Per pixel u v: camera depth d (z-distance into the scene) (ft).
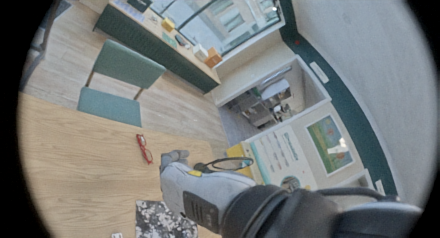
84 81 2.848
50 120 0.681
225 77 11.157
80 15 2.824
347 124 6.208
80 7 2.792
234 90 10.411
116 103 2.354
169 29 5.986
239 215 0.243
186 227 1.512
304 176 6.697
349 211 0.169
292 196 0.232
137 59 1.965
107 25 3.547
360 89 5.575
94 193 0.855
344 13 3.627
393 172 4.122
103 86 3.470
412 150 2.702
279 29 8.416
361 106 5.890
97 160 1.034
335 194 0.240
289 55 8.849
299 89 17.572
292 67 12.844
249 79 9.998
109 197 0.969
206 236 1.688
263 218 0.227
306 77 14.647
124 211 1.024
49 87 1.758
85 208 0.706
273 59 9.404
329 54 7.008
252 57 10.330
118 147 1.324
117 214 0.944
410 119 2.602
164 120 5.516
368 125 5.538
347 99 6.435
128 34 4.350
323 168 6.331
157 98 5.693
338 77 6.907
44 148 0.563
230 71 11.059
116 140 1.337
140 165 1.483
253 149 8.528
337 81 6.907
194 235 1.526
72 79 2.468
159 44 5.414
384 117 4.295
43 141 0.569
